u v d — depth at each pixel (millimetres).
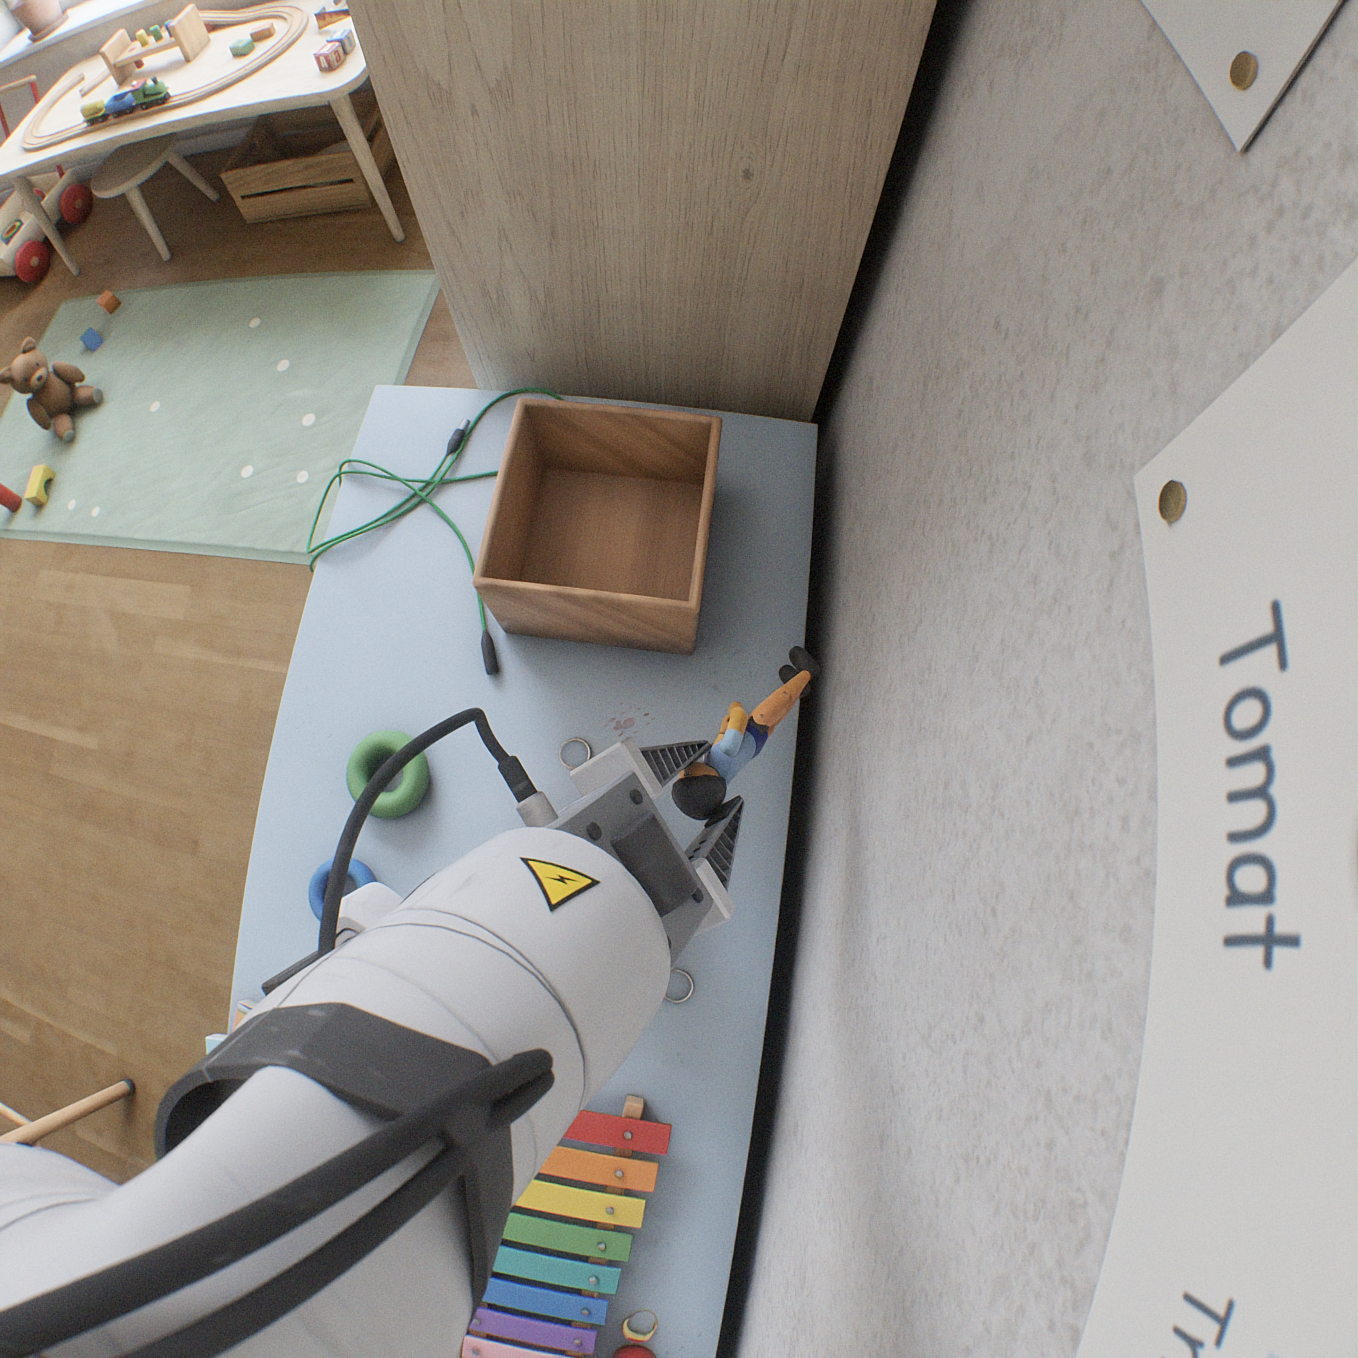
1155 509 151
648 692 574
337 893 167
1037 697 213
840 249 481
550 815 233
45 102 1033
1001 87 252
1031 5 208
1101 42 161
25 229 1273
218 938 987
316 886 502
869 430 511
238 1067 92
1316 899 88
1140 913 142
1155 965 128
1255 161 105
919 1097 246
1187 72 121
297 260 1367
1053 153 207
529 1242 431
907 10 291
